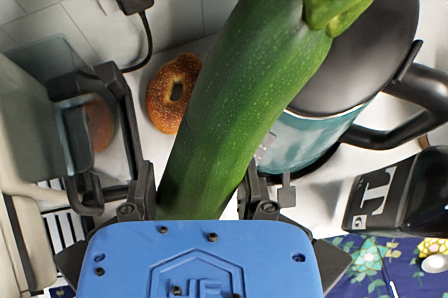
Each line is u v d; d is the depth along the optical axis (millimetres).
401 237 404
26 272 318
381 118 414
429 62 390
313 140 298
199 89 117
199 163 146
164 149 473
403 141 319
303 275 114
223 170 147
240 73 98
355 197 418
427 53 388
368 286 471
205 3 361
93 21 353
